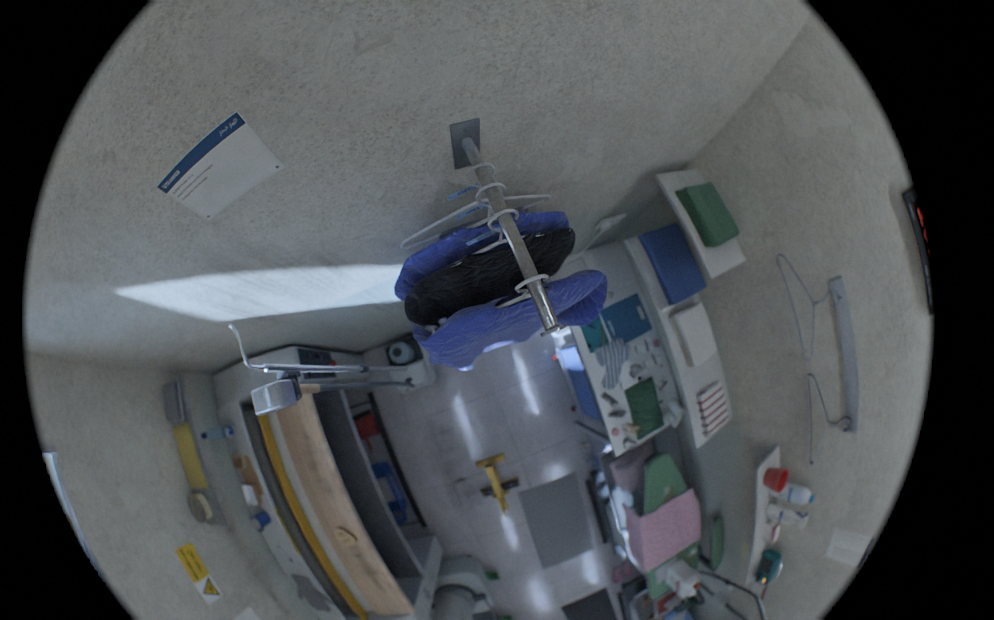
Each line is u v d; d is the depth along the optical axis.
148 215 0.213
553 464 1.969
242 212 0.377
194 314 0.551
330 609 0.775
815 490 0.327
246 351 1.024
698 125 0.539
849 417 0.239
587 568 1.755
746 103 0.391
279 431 1.093
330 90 0.261
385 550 1.302
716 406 0.891
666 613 0.864
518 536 1.850
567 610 1.637
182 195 0.245
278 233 0.491
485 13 0.215
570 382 1.936
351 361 1.797
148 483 0.382
